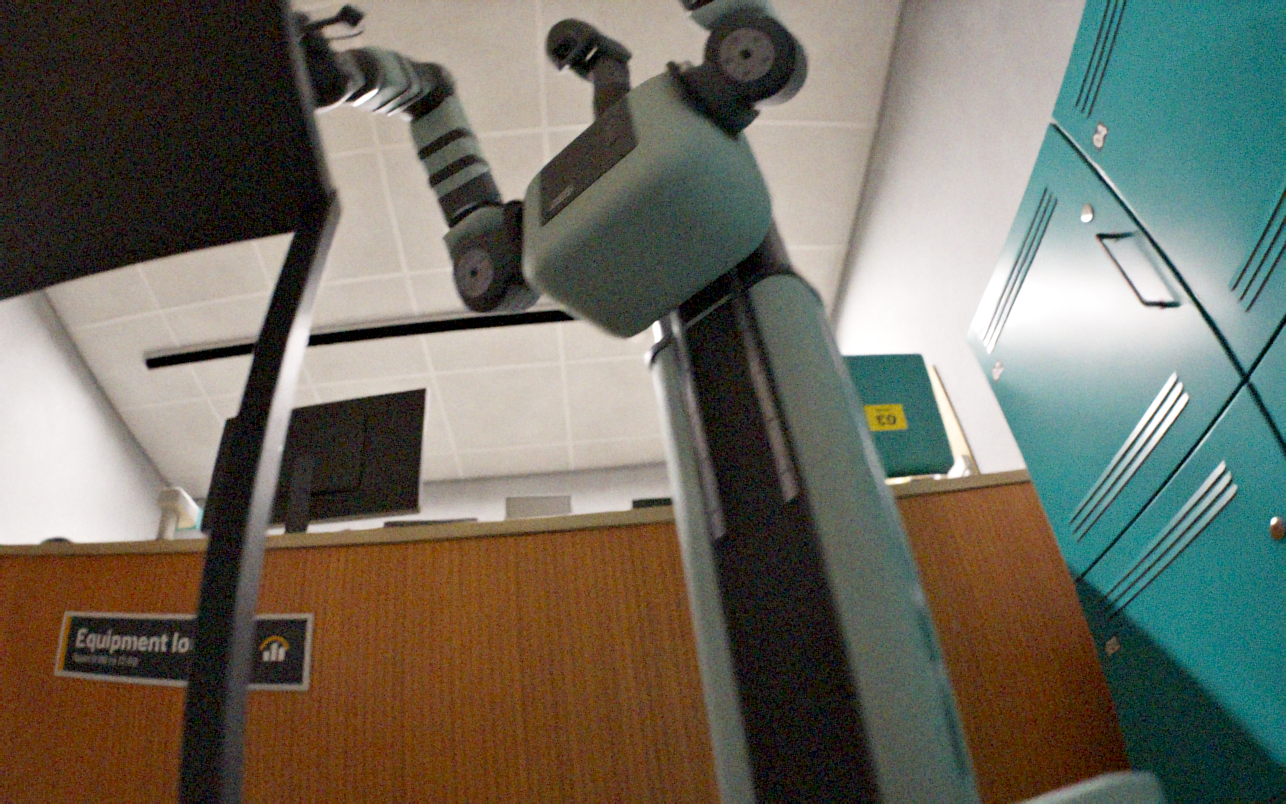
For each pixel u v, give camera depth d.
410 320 3.069
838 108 2.519
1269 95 0.497
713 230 0.759
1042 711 1.086
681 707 1.102
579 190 0.775
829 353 0.756
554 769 1.035
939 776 0.489
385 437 1.534
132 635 1.094
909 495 1.341
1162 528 0.793
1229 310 0.641
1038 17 1.469
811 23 2.232
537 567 1.240
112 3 0.391
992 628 1.183
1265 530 0.602
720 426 0.767
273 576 1.199
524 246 0.833
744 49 0.713
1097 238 0.829
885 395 1.585
